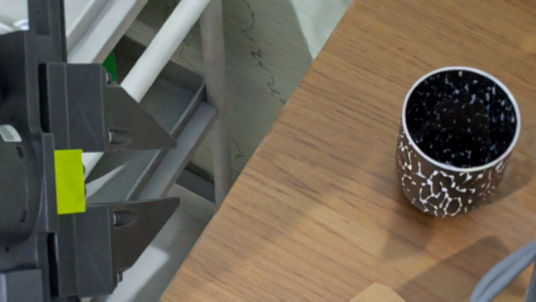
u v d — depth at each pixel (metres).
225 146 1.396
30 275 0.565
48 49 0.590
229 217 0.852
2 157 0.556
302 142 0.878
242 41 1.302
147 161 1.319
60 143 0.581
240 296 0.827
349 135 0.880
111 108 0.607
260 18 1.244
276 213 0.854
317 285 0.830
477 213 0.853
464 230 0.847
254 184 0.863
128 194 1.247
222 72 1.257
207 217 1.636
